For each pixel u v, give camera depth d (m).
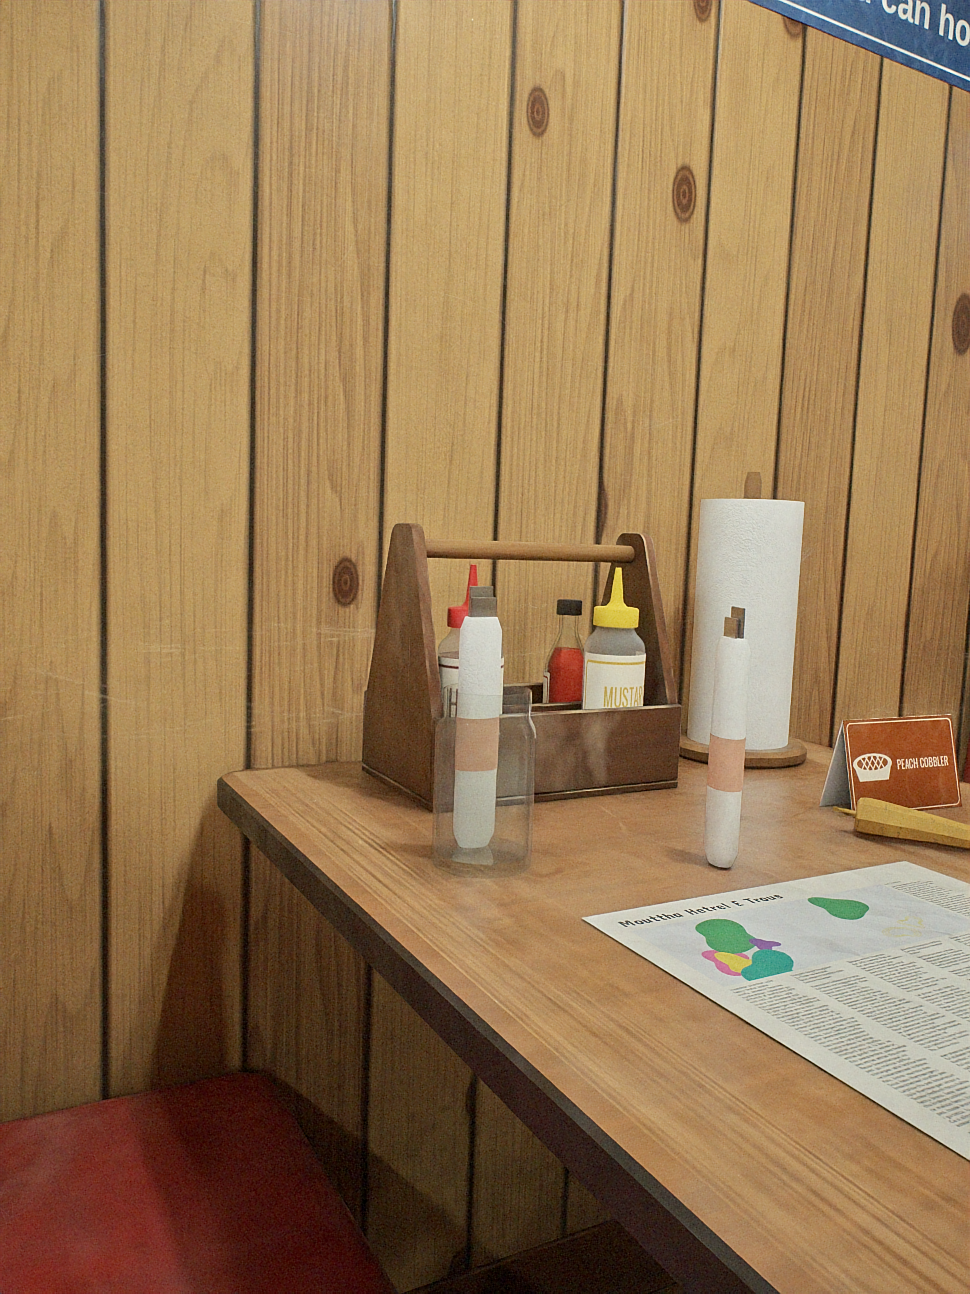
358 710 1.090
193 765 1.012
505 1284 1.260
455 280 1.088
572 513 1.192
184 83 0.938
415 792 0.922
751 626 1.122
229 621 1.013
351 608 1.073
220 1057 1.059
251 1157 0.877
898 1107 0.445
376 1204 1.169
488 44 1.076
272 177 0.985
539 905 0.678
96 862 0.978
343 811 0.888
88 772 0.965
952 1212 0.377
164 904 1.013
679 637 1.289
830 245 1.337
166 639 0.986
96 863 0.978
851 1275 0.342
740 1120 0.433
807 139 1.298
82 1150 0.878
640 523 1.240
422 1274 1.210
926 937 0.643
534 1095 0.464
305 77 0.989
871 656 1.461
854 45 1.318
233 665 1.020
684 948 0.611
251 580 1.019
